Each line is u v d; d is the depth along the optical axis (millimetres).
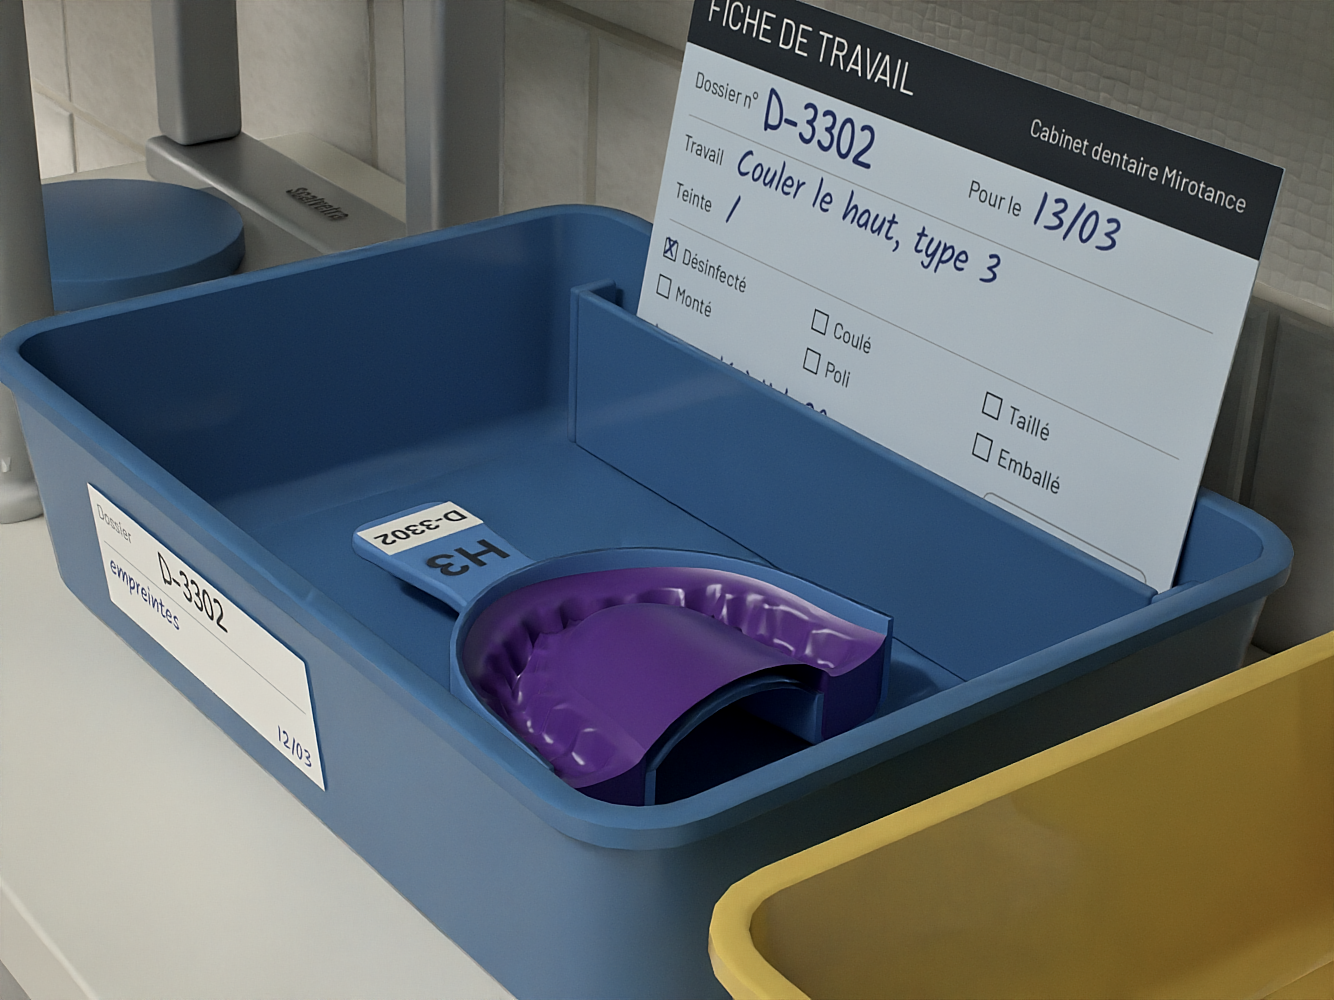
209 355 462
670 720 375
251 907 368
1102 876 329
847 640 412
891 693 425
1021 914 321
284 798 395
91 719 415
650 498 491
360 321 482
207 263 557
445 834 341
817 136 453
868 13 512
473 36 529
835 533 448
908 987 311
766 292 467
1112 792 325
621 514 484
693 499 482
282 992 349
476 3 527
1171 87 449
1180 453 392
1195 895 344
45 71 873
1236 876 349
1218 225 383
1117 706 362
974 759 343
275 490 479
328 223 597
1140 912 337
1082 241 405
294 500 481
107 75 827
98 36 825
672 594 426
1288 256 436
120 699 421
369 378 487
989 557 415
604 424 501
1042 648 410
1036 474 417
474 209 548
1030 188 413
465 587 426
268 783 399
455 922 350
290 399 477
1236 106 437
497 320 504
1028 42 476
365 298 481
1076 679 350
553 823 306
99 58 829
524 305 507
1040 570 405
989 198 420
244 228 597
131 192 594
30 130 466
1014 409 420
